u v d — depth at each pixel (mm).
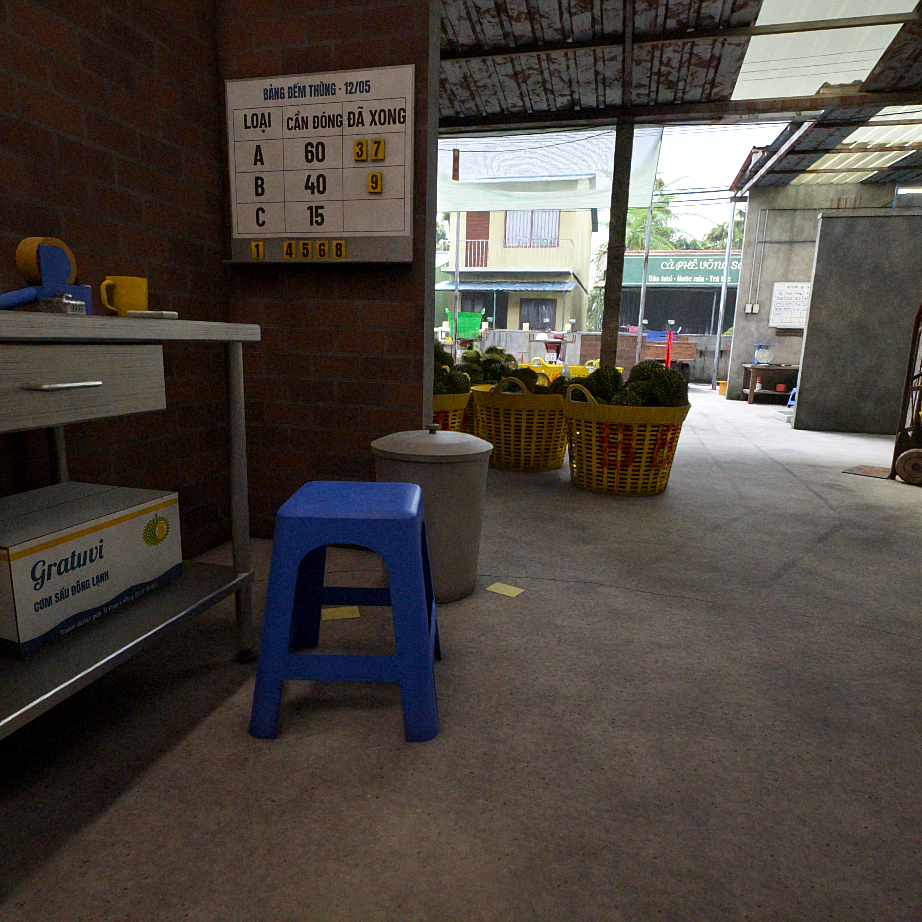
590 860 954
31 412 896
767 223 8957
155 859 933
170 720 1268
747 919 863
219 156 2154
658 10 4002
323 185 2081
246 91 2089
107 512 1216
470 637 1659
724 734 1274
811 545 2523
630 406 3080
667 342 9945
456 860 947
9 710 909
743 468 4099
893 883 928
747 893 904
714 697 1407
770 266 9047
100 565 1191
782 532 2691
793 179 8526
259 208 2153
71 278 1389
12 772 1107
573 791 1100
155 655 1520
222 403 2275
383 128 1996
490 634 1679
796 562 2316
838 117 5730
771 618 1829
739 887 913
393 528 1191
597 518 2825
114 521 1216
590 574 2137
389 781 1111
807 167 7809
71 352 953
